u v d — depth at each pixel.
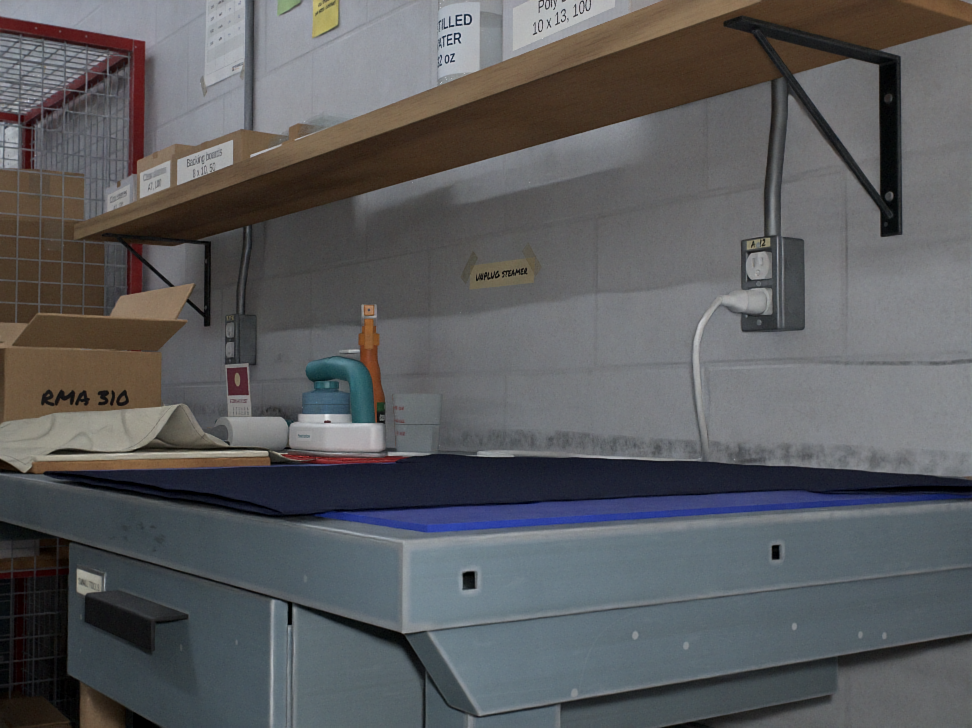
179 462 1.307
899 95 1.280
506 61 1.409
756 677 0.978
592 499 0.841
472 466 1.200
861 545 0.813
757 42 1.238
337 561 0.670
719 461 1.478
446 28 1.670
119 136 3.222
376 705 0.784
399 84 2.093
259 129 2.536
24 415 1.623
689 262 1.526
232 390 2.403
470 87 1.466
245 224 2.468
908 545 0.841
